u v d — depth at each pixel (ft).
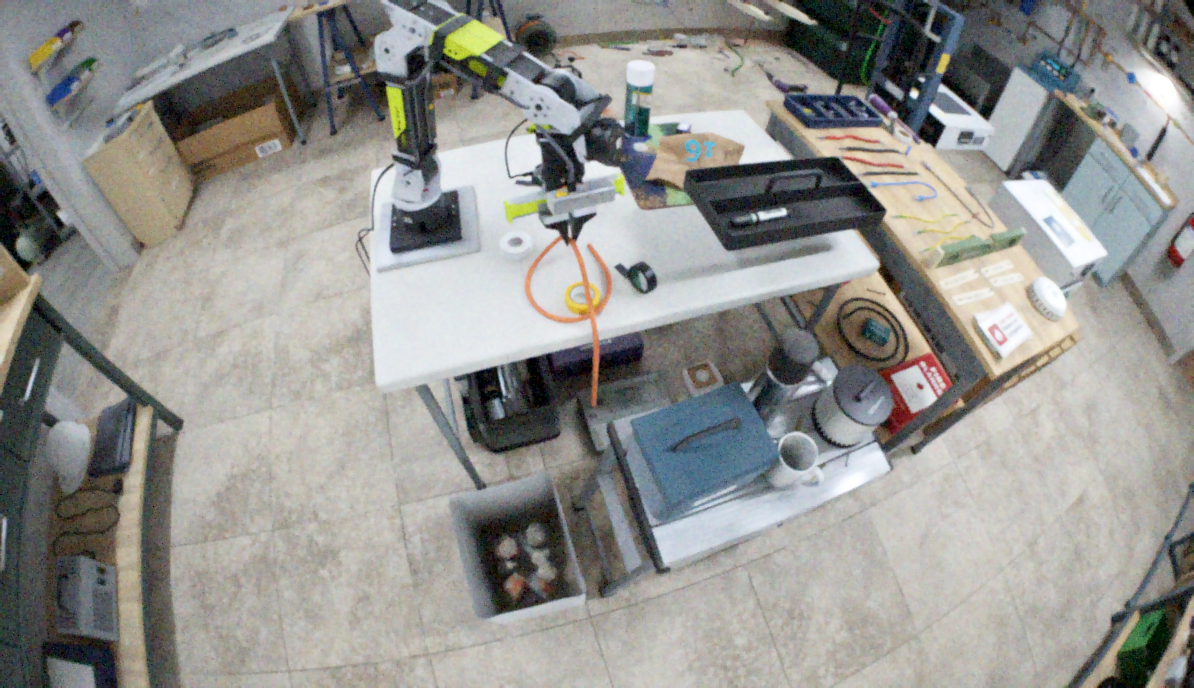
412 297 2.774
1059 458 4.408
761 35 10.491
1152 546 3.401
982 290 2.561
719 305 2.771
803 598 3.905
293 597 3.891
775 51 10.194
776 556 4.141
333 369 5.277
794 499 2.827
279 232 6.615
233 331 5.606
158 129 5.923
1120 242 5.292
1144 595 3.050
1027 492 4.226
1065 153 6.929
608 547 4.251
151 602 3.645
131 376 5.228
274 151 7.892
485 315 2.694
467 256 2.940
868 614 3.754
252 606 3.796
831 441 2.993
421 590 4.015
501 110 8.199
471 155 3.532
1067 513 3.994
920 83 4.940
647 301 2.737
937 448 4.634
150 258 6.550
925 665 3.385
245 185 7.423
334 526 4.307
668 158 3.460
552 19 9.191
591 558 4.198
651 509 2.749
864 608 3.790
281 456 4.686
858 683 3.399
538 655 3.724
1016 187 4.325
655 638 3.792
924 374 3.821
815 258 2.936
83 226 5.366
